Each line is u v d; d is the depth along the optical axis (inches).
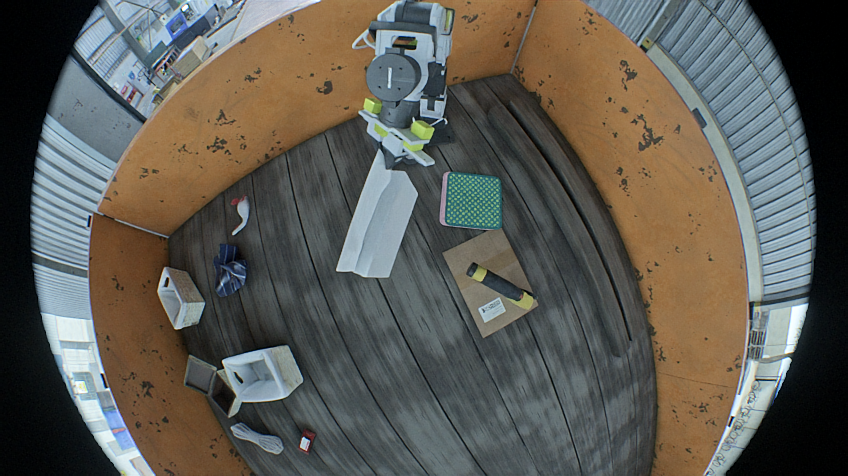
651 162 18.08
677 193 15.42
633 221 24.22
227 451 14.84
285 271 26.39
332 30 17.49
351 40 19.85
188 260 26.24
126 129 22.00
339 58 21.50
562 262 26.76
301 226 28.07
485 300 25.58
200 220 28.16
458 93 33.71
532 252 27.13
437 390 22.80
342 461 19.04
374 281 26.29
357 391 22.60
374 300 25.71
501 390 22.59
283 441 19.24
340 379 22.97
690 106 54.17
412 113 12.94
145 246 20.19
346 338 24.44
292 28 14.85
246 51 14.03
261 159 29.56
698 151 10.71
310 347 23.94
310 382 22.64
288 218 28.23
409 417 21.72
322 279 26.25
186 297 20.91
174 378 15.40
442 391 22.75
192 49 81.11
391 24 8.18
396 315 25.27
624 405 19.80
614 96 19.22
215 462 10.54
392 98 9.62
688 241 14.93
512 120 30.02
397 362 23.78
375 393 22.61
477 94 33.73
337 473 18.14
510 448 19.77
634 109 17.30
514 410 21.66
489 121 32.21
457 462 19.40
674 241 17.33
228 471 11.16
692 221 13.88
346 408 21.84
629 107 17.88
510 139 29.76
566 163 28.34
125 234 15.30
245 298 25.22
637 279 25.60
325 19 15.80
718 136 41.78
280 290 25.72
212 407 19.17
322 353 23.81
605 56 16.94
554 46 23.33
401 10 8.61
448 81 33.28
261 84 18.84
